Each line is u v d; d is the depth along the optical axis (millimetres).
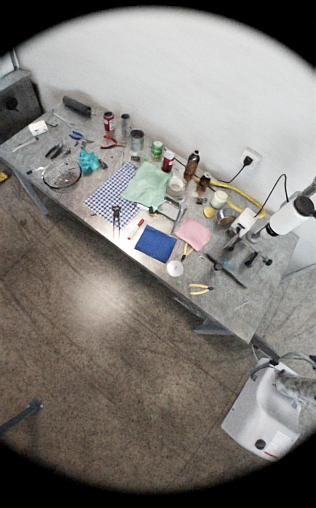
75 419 1408
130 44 942
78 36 1043
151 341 1654
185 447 1399
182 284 1016
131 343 1635
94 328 1649
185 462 1357
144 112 1257
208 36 727
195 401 1524
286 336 1752
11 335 1566
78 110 1353
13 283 1707
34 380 1473
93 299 1726
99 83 1270
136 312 1721
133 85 1142
